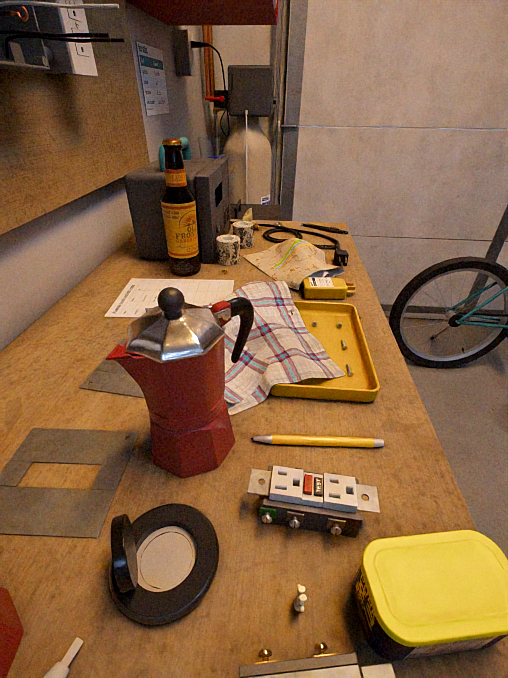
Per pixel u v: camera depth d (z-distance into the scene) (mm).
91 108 616
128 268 693
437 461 330
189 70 1101
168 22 969
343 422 369
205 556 250
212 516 285
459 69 1489
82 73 503
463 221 1858
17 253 489
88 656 213
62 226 585
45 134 503
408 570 210
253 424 366
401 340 1764
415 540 225
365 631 219
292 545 267
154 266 702
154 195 642
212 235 679
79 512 285
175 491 303
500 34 1412
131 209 663
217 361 270
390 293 2147
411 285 1611
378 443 339
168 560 256
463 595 200
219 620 229
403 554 217
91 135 621
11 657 210
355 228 1931
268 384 388
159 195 641
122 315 542
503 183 1733
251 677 184
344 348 469
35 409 380
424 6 1383
